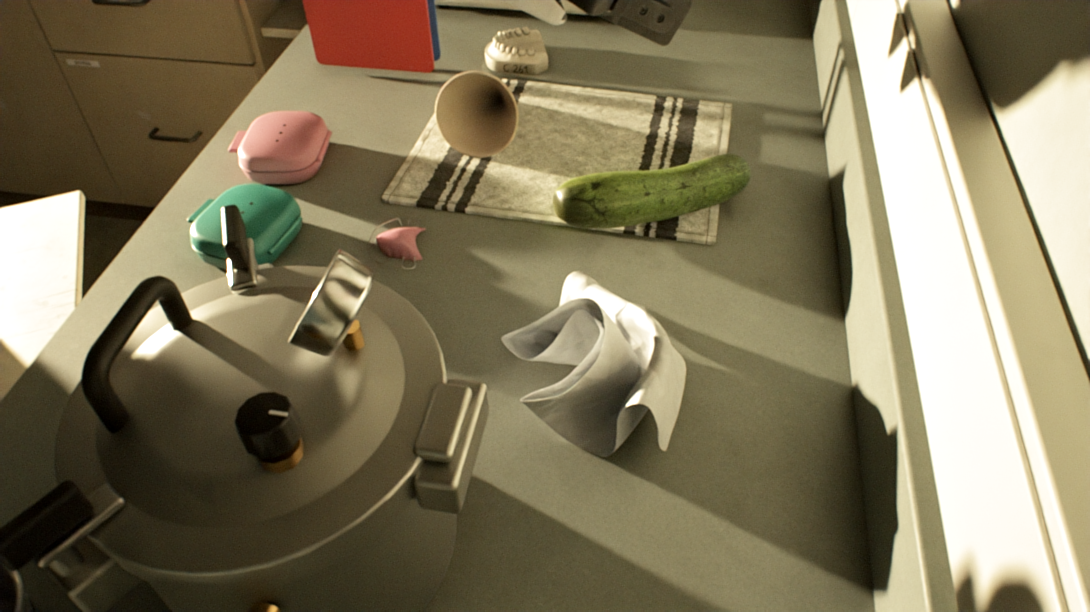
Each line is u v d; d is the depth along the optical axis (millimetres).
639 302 600
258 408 321
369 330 393
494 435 518
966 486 308
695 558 457
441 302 603
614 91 802
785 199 684
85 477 342
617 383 502
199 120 1694
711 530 469
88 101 1710
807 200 683
